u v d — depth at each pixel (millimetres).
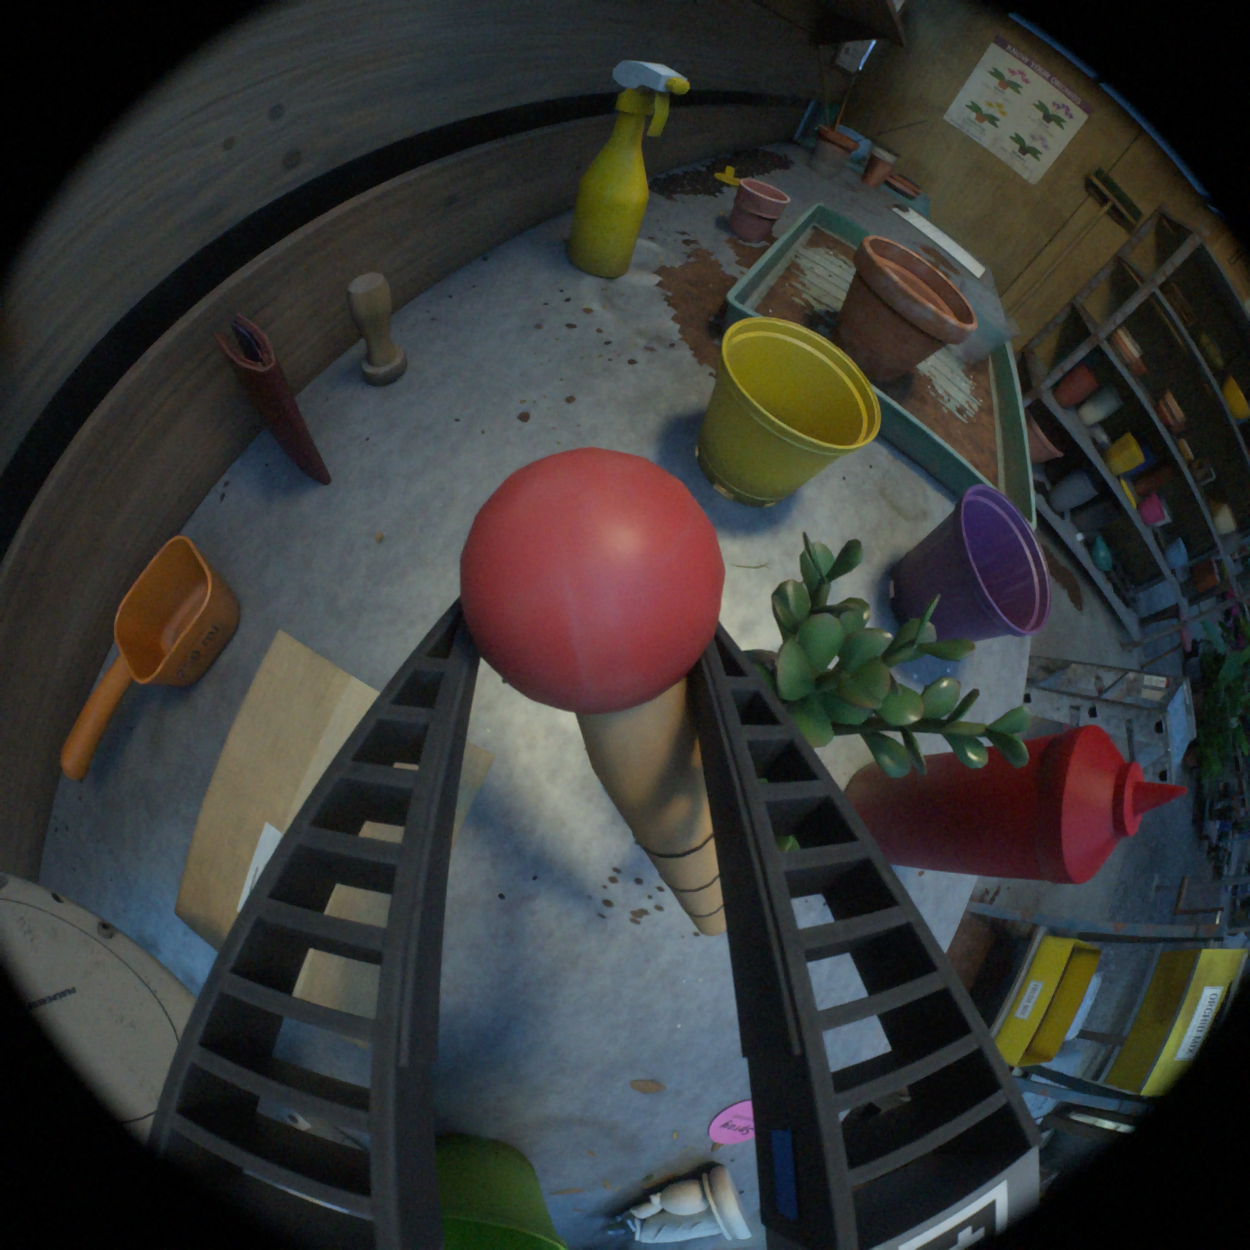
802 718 166
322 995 196
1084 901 1274
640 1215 148
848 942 51
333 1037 188
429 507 315
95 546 179
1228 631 1712
